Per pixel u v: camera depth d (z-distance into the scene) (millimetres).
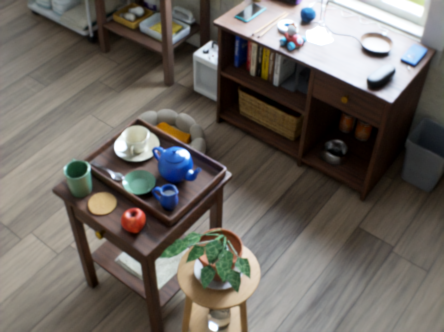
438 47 2433
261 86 2665
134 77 3232
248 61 2709
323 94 2412
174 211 1822
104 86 3175
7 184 2668
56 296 2261
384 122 2289
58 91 3143
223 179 1927
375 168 2521
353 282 2329
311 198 2639
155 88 3166
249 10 2599
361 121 2757
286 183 2700
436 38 2414
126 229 1749
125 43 3461
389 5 2578
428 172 2586
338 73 2302
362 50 2418
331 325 2193
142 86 3177
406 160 2632
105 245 2234
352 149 2776
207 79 3022
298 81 2693
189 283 1788
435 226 2531
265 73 2677
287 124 2745
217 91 2835
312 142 2753
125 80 3212
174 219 1773
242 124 2886
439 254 2425
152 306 1975
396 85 2258
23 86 3172
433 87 2586
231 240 1770
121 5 3528
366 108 2308
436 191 2676
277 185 2691
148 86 3178
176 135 2824
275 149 2853
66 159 2786
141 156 1974
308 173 2746
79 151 2825
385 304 2257
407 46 2450
